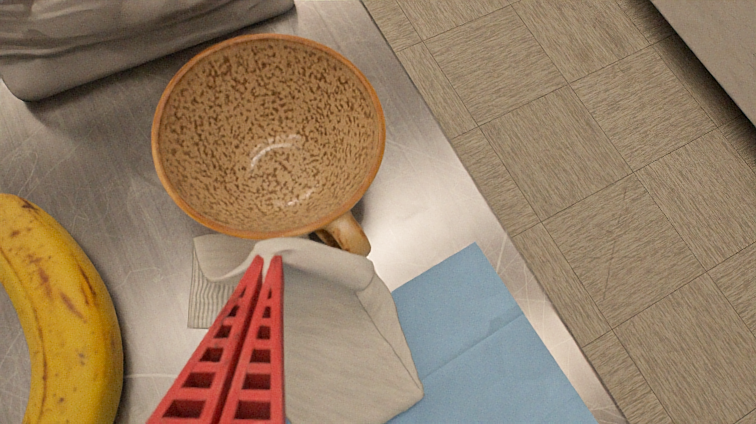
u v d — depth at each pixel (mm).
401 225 283
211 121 261
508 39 1425
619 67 1422
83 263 237
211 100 257
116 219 272
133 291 260
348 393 242
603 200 1284
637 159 1330
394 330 261
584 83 1396
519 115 1347
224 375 138
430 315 267
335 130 274
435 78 1365
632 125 1363
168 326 256
